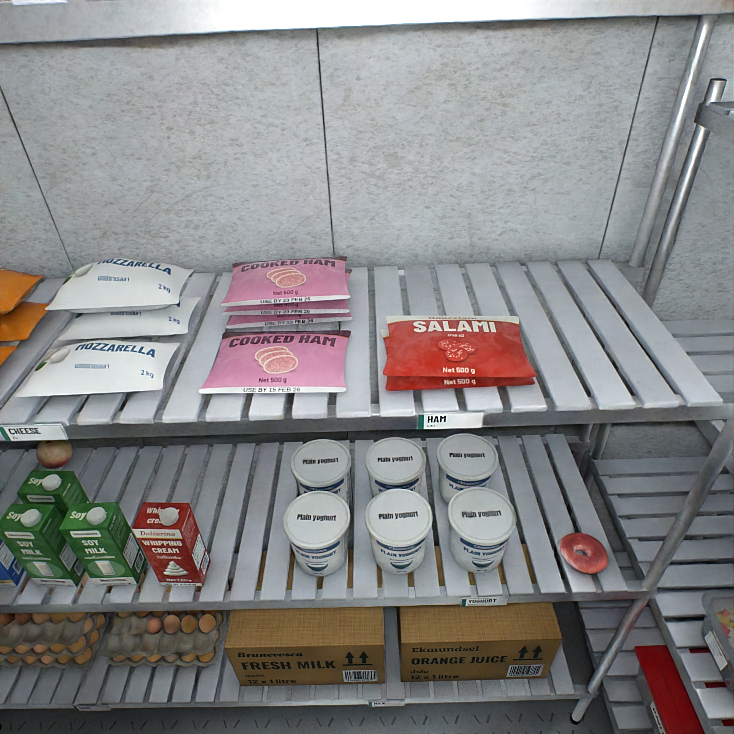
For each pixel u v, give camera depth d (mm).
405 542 1013
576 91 915
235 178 1003
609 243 1088
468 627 1284
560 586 1063
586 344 859
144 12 464
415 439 1397
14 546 1015
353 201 1032
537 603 1324
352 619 1310
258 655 1290
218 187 1013
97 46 868
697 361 1027
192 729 1517
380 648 1271
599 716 1506
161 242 1081
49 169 989
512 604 1325
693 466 1377
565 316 926
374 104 926
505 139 963
